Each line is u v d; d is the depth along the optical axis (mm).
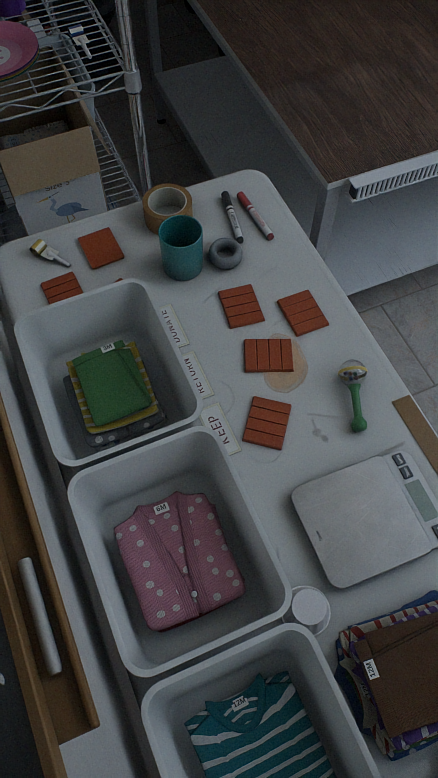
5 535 440
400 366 1952
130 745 771
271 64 1474
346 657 811
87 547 810
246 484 986
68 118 1525
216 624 879
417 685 758
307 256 1213
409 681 760
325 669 741
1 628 380
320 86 1435
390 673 764
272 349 1098
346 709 720
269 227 1248
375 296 2085
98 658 787
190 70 2302
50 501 903
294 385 1073
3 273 1187
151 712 733
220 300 1159
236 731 792
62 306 1003
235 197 1288
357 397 1032
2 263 1200
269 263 1203
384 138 1350
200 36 2789
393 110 1396
